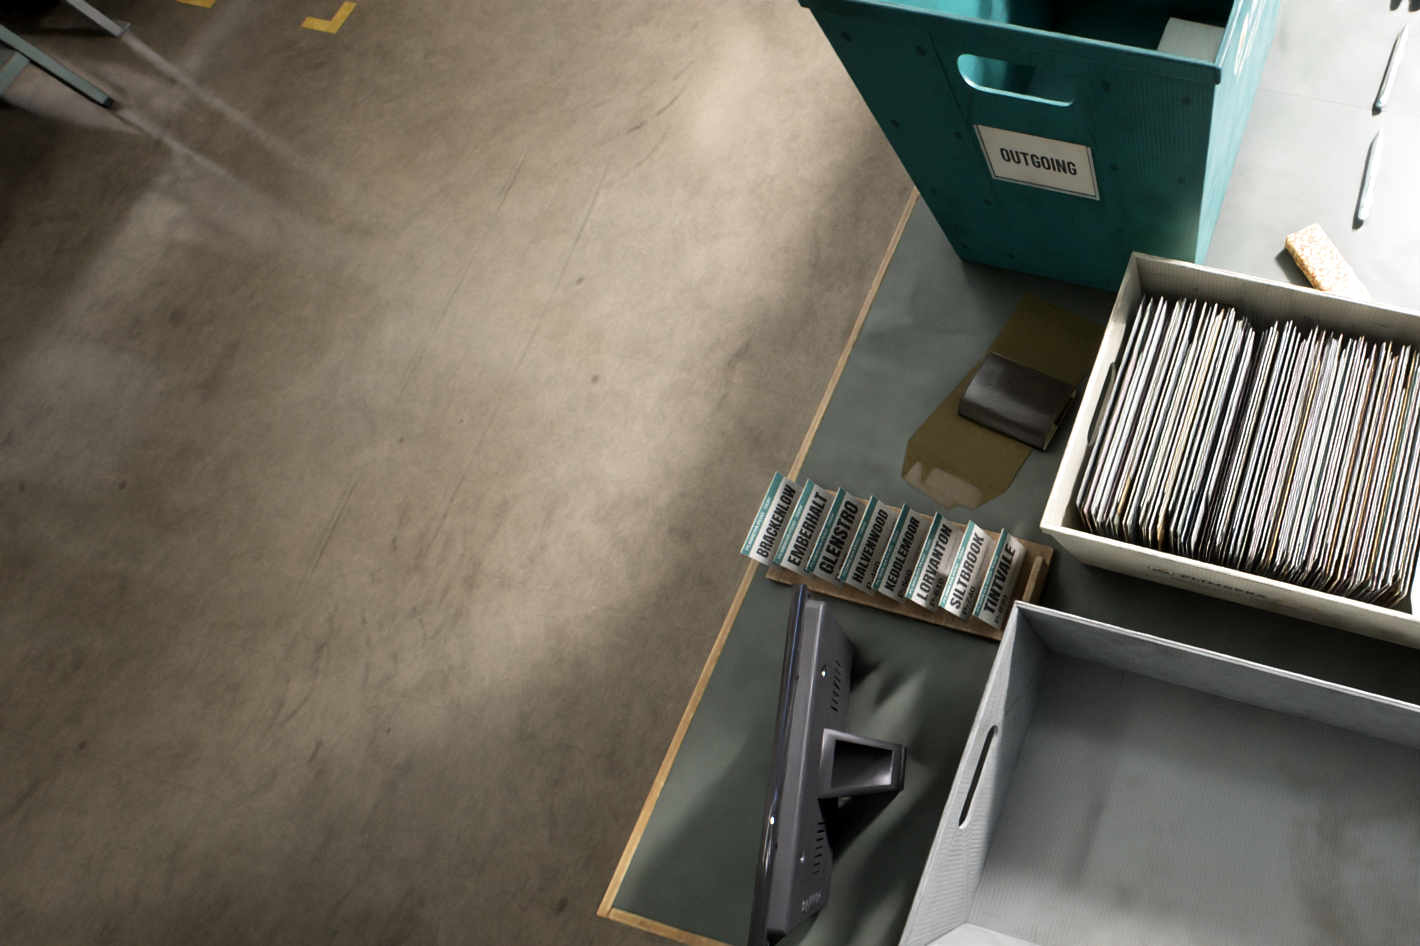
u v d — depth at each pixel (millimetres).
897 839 647
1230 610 692
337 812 1464
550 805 1456
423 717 1510
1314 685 552
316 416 1702
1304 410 630
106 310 1797
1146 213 650
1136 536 666
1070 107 557
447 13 2023
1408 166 818
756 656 694
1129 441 637
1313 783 644
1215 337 652
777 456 1641
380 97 1951
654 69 1949
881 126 632
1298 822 636
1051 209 680
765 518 675
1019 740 647
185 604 1590
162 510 1651
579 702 1508
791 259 1778
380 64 1981
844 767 583
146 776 1494
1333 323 665
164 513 1648
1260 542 609
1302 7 883
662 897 640
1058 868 632
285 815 1466
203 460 1681
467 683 1526
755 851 647
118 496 1663
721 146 1875
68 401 1732
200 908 1424
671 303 1755
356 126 1927
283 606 1582
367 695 1525
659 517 1611
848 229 1796
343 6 2041
